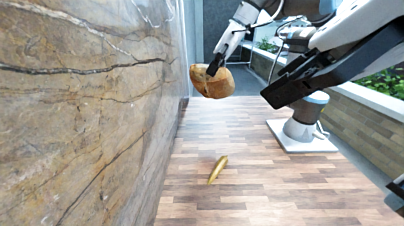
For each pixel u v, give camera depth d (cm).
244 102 92.7
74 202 14.3
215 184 44.8
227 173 48.1
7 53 9.6
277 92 15.1
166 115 50.0
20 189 10.1
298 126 56.8
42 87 11.6
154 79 38.3
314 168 49.0
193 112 83.2
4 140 9.3
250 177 46.6
